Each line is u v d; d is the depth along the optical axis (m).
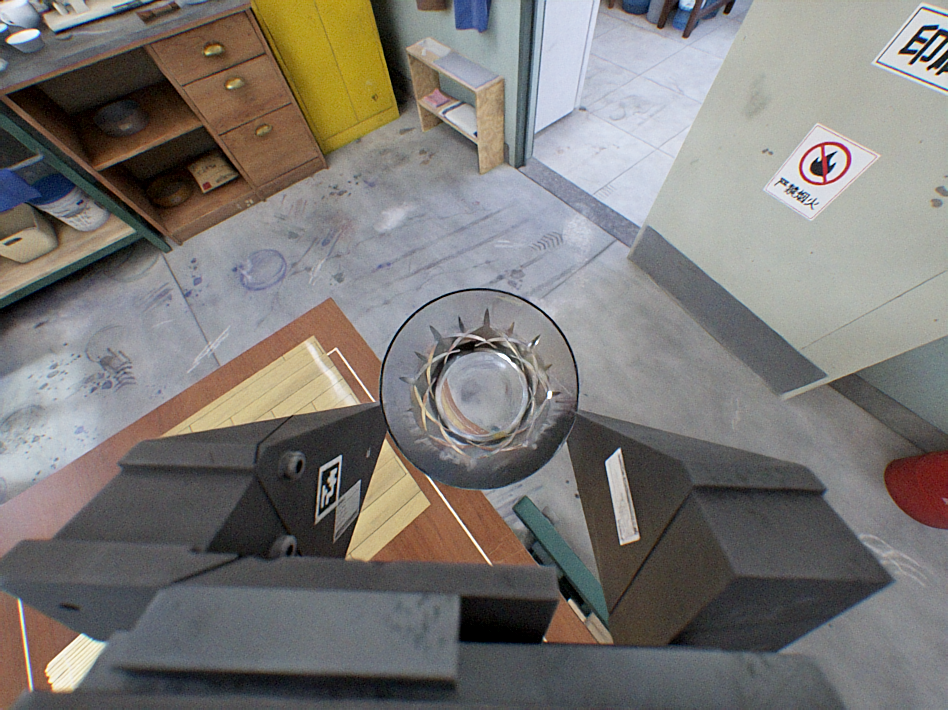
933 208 0.759
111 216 1.769
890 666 0.984
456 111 1.995
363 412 0.121
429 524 0.450
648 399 1.377
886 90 0.736
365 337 1.575
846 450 1.254
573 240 1.783
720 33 2.694
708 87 2.362
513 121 1.845
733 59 0.940
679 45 2.640
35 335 1.672
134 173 2.004
